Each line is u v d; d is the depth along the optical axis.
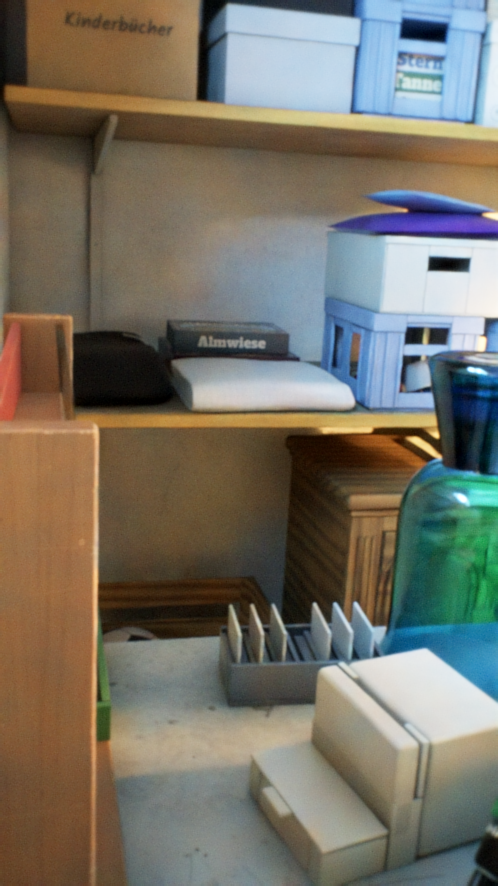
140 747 0.568
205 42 1.515
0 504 0.298
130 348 1.581
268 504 2.213
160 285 2.009
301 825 0.465
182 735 0.584
